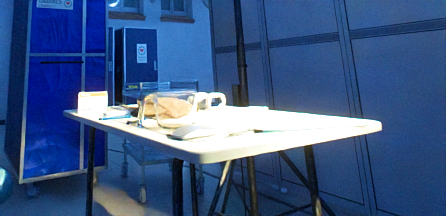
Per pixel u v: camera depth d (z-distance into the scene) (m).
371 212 1.924
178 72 8.728
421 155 1.741
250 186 1.464
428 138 1.721
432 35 1.742
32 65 2.634
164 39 8.729
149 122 0.981
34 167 2.494
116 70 7.593
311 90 2.328
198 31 9.314
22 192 2.630
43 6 2.769
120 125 0.946
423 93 1.756
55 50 2.743
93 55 2.880
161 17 8.765
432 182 1.692
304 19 2.424
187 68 8.888
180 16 9.348
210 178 2.834
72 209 2.261
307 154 0.968
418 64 1.786
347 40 2.128
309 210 2.127
